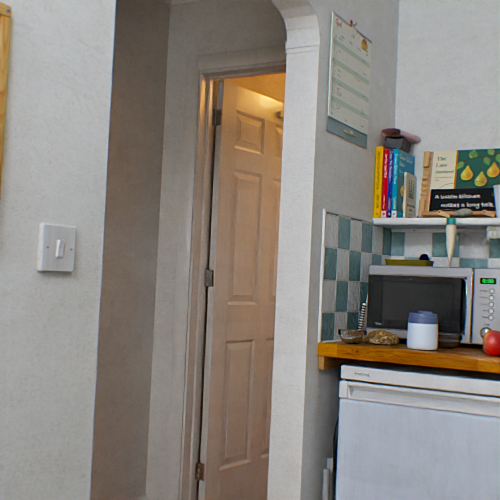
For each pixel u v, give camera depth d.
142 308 3.450
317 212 2.403
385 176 2.794
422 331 2.300
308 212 2.376
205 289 3.535
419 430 2.272
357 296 2.679
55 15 1.419
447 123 2.889
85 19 1.488
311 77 2.398
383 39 2.870
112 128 3.253
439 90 2.912
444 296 2.520
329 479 2.424
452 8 2.905
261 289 3.829
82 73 1.483
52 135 1.418
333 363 2.478
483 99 2.828
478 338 2.447
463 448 2.206
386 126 2.914
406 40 2.988
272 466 2.386
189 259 3.440
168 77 3.567
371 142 2.785
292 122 2.421
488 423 2.176
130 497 3.402
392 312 2.603
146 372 3.484
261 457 3.854
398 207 2.788
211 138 3.555
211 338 3.514
